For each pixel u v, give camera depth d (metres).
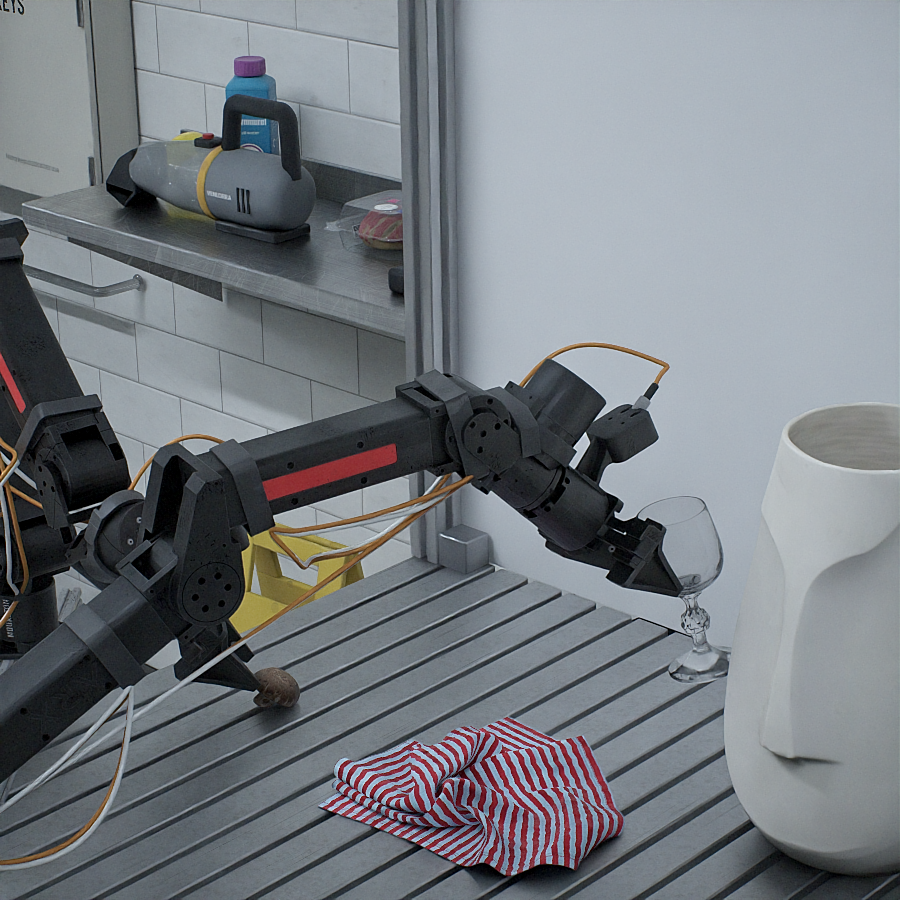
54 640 1.708
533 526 2.318
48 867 1.836
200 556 1.689
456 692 2.109
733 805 1.910
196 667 2.021
